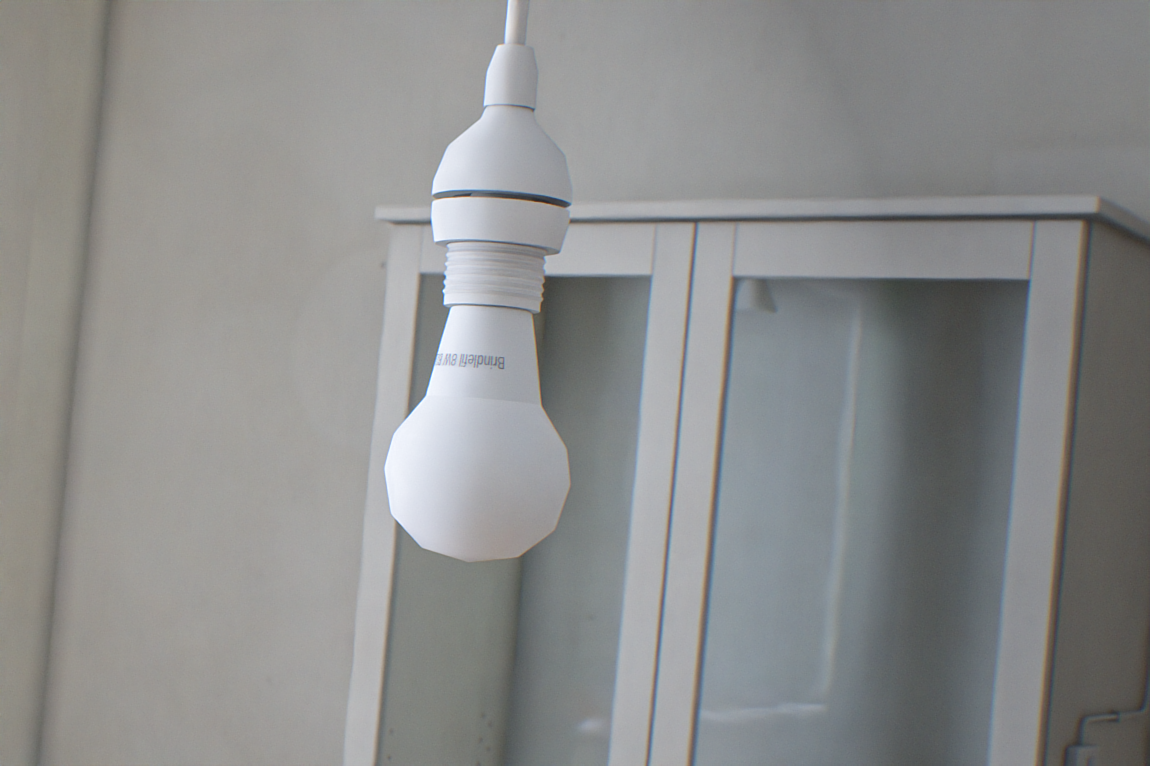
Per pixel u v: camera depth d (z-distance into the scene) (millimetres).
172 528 3125
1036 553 1881
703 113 2559
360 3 2949
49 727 3275
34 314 3217
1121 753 2061
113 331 3242
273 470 2997
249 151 3074
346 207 2939
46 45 3201
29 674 3257
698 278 2140
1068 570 1895
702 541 2115
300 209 2998
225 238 3094
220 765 3024
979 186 2312
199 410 3105
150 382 3179
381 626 2388
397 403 2396
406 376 2390
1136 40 2204
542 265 642
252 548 3013
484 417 625
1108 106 2220
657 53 2610
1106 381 1948
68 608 3266
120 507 3203
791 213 2059
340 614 2893
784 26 2492
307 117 3002
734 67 2534
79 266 3286
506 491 619
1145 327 2033
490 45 2788
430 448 627
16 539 3217
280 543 2977
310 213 2984
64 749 3248
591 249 2232
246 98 3086
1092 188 2226
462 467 620
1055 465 1875
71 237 3268
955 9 2346
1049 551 1873
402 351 2397
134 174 3236
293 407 2980
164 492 3142
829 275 2041
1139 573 2069
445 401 635
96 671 3213
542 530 630
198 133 3148
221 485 3064
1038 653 1873
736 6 2538
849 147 2423
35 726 3274
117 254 3249
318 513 2933
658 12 2614
